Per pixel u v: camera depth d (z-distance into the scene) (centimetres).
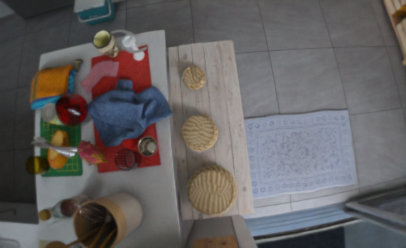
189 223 122.7
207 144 91.8
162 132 88.8
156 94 90.3
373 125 172.7
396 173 164.4
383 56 183.3
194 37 191.6
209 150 100.3
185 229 107.2
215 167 90.9
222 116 102.7
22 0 171.4
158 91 90.5
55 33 199.9
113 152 87.6
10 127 184.6
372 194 162.7
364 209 135.7
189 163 99.7
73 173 86.8
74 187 86.0
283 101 179.2
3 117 186.8
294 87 180.9
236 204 95.8
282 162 170.4
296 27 190.4
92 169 87.1
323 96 178.7
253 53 187.2
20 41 201.2
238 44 189.0
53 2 186.1
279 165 170.1
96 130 89.5
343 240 157.1
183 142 101.4
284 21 191.8
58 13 204.3
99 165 86.9
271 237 161.9
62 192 85.8
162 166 86.5
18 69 195.2
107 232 75.3
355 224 159.2
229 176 89.5
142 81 92.3
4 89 192.1
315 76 181.9
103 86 92.7
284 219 163.1
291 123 175.2
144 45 95.2
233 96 104.1
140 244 81.4
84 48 96.9
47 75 90.4
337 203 163.1
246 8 195.2
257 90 181.5
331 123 174.0
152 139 81.9
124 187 85.5
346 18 191.0
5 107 188.6
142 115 85.6
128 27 196.3
